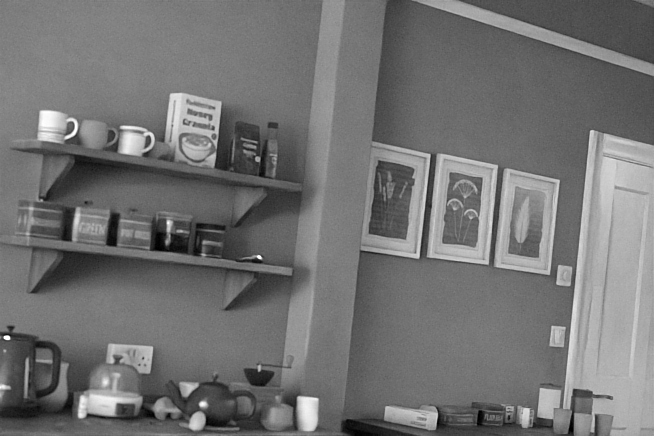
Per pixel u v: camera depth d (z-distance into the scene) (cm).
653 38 563.5
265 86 426.5
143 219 379.1
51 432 320.4
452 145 484.4
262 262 410.7
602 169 543.4
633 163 557.2
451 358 487.4
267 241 428.9
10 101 367.6
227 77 416.4
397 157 464.6
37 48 372.6
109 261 390.0
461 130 487.3
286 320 435.1
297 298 432.7
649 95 562.8
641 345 564.6
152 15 397.4
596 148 536.9
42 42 373.5
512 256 506.6
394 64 463.9
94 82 384.9
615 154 546.6
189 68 406.8
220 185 415.8
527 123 511.5
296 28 434.2
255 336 426.8
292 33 433.2
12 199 368.8
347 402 454.0
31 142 357.0
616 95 547.8
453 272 486.7
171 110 395.2
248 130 410.3
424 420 442.4
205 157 399.2
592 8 535.7
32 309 373.9
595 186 538.4
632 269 560.7
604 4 540.7
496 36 498.3
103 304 389.1
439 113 479.4
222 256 417.2
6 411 337.7
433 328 480.7
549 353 524.3
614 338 553.8
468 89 489.1
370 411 461.2
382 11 443.4
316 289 427.9
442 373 484.5
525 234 511.2
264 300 428.8
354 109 436.4
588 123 536.2
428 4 473.2
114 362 368.2
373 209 458.0
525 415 488.5
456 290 488.1
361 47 437.6
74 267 382.4
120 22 390.1
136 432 337.8
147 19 396.3
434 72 477.1
